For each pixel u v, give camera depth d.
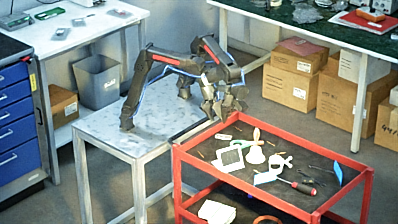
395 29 4.445
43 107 4.111
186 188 4.114
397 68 5.105
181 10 5.622
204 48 3.270
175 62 3.054
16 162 4.032
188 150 3.212
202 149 3.219
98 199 4.254
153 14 5.392
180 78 3.527
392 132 4.659
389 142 4.707
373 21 4.467
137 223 3.332
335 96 4.878
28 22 4.248
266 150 3.211
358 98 4.481
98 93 4.617
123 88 5.406
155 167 4.546
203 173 4.487
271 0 4.859
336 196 2.865
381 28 4.391
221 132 3.346
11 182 4.081
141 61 3.094
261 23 5.807
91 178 4.442
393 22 4.473
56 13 4.383
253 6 4.785
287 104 5.222
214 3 4.872
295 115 5.114
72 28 4.215
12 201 4.187
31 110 3.987
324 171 3.067
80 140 3.422
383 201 4.232
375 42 4.275
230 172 3.061
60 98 4.530
